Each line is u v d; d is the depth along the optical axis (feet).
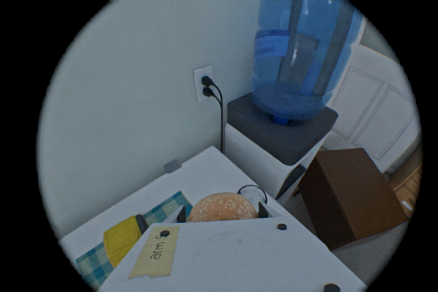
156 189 1.704
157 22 1.176
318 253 0.248
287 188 2.579
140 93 1.435
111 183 1.759
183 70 1.587
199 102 1.963
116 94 1.297
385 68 3.396
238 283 0.200
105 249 1.253
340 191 2.827
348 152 3.450
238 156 2.393
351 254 3.649
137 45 1.187
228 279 0.208
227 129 2.252
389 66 3.290
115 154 1.604
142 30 1.143
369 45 3.974
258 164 2.103
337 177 3.023
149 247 0.280
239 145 2.221
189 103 1.874
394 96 3.544
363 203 2.666
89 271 1.146
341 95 4.628
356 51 3.733
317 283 0.187
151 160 1.981
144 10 1.061
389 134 4.065
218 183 1.768
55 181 1.283
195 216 0.562
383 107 3.891
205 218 0.562
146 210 1.552
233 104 2.026
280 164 1.786
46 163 1.146
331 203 2.909
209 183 1.766
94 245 1.302
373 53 3.442
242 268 0.229
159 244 0.290
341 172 3.100
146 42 1.217
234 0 1.459
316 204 3.399
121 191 1.924
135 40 1.155
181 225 0.370
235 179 1.805
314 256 0.242
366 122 4.449
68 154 1.267
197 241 0.304
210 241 0.303
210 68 1.763
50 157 1.155
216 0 1.355
